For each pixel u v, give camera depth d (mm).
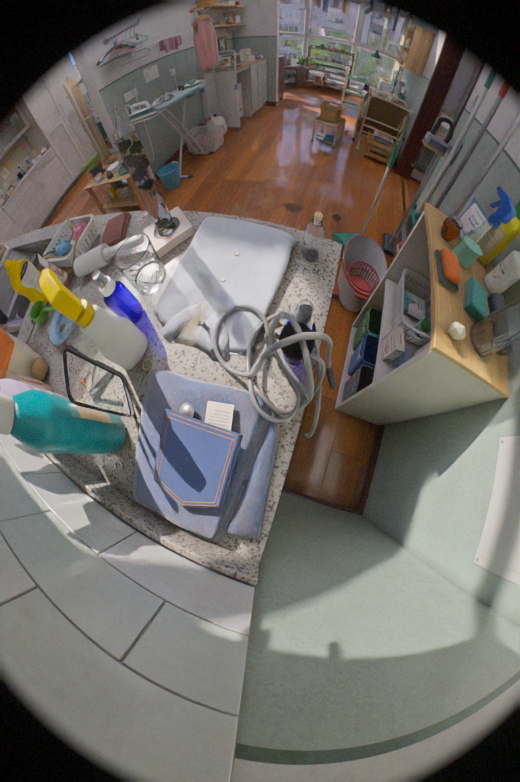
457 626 200
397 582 389
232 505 329
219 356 378
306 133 1773
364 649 184
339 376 1309
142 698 64
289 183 1576
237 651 150
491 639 132
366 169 1654
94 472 356
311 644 191
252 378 348
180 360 388
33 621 57
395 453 981
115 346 310
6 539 94
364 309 1138
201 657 128
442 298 416
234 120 1712
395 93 1356
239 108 1670
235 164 1638
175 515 318
